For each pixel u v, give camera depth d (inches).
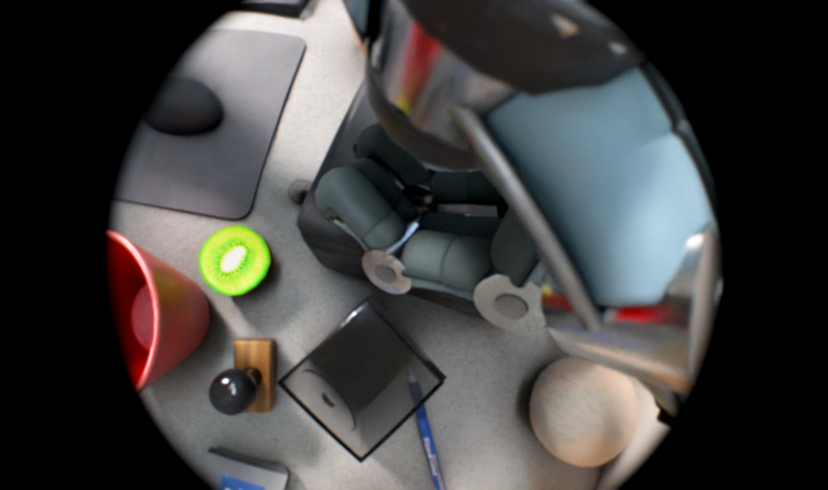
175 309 5.92
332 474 8.66
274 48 10.56
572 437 7.84
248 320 8.89
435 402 9.96
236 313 8.83
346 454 8.90
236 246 7.94
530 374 11.08
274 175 9.90
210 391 5.98
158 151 8.77
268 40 10.55
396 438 9.40
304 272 9.61
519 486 10.16
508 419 10.53
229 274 7.77
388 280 2.88
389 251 2.67
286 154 10.13
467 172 3.65
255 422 8.38
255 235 8.13
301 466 8.47
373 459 9.09
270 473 7.61
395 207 3.31
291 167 10.10
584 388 8.24
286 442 8.51
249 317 8.92
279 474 7.67
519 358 11.08
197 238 8.88
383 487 8.98
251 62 10.21
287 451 8.46
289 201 9.88
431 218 3.35
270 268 8.35
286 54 10.64
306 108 10.63
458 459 9.79
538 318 2.21
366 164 3.19
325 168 5.48
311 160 10.33
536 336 11.44
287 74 10.51
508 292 2.19
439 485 9.11
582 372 8.66
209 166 9.20
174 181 8.80
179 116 8.23
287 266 9.50
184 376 8.05
